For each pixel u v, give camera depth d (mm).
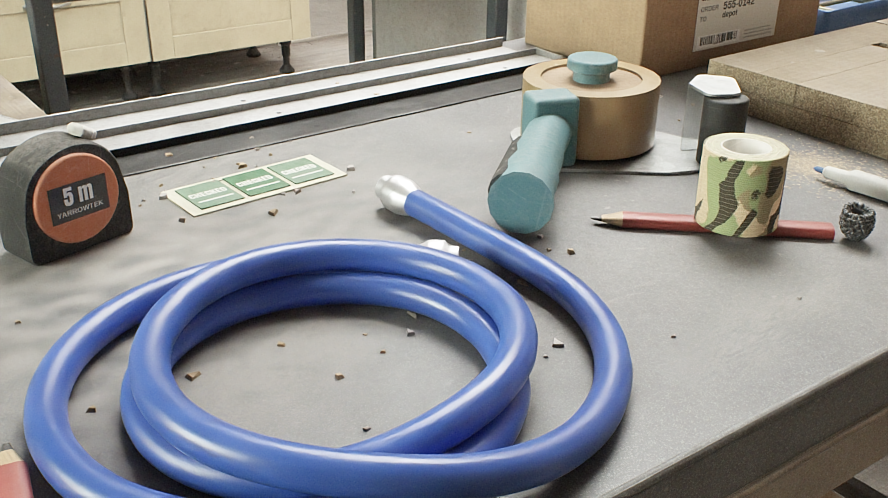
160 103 847
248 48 4070
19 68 3094
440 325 528
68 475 390
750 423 453
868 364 501
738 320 536
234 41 3480
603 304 512
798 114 806
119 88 3575
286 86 907
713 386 479
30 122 791
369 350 505
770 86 821
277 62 3904
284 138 782
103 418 452
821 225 628
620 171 724
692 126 821
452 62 984
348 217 652
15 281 569
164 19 3306
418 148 770
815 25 1063
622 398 442
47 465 399
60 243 589
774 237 630
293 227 637
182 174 717
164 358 436
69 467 393
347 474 365
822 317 540
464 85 915
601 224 646
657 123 827
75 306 543
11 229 580
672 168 728
